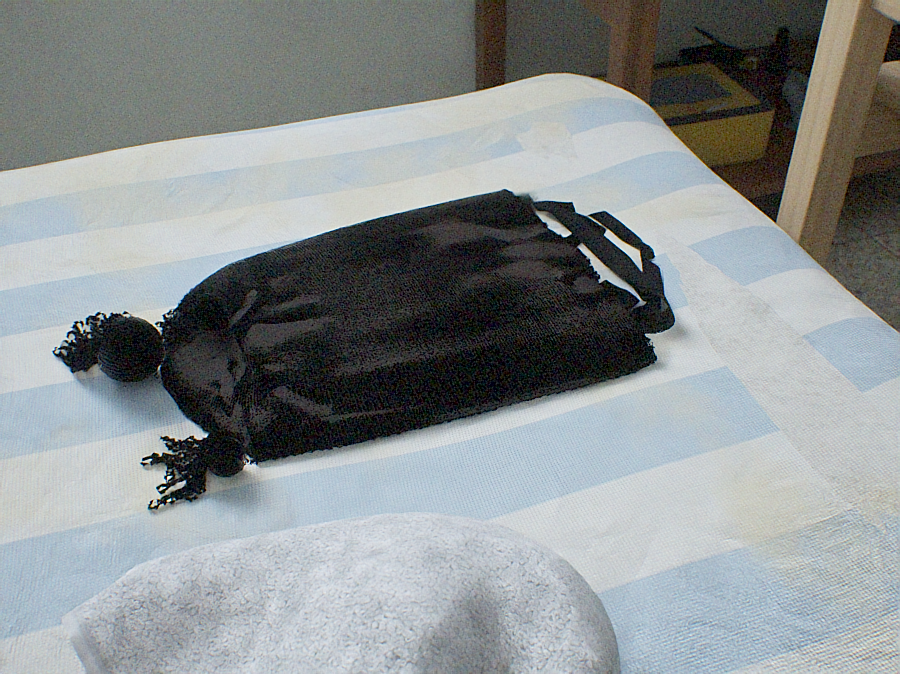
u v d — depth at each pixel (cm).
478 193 61.1
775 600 36.1
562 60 162.1
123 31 135.7
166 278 54.1
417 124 68.5
